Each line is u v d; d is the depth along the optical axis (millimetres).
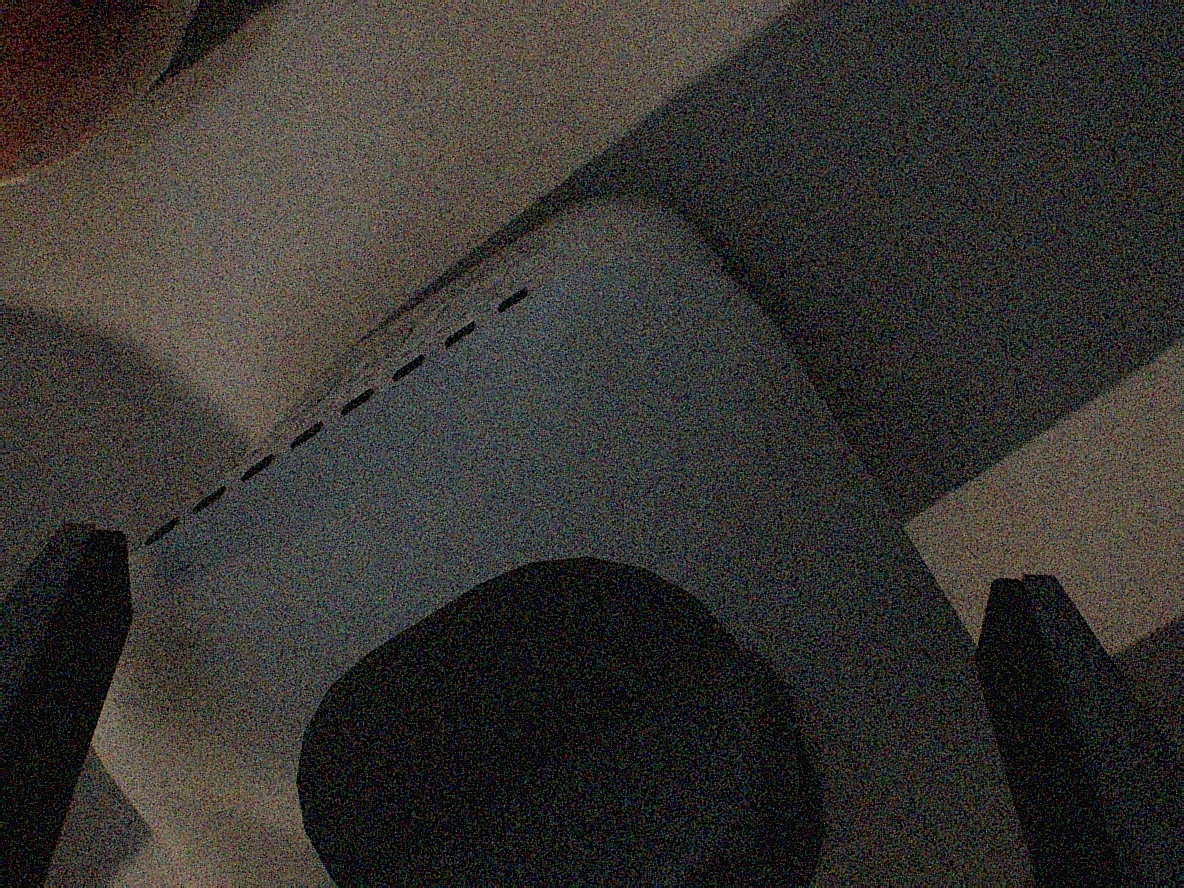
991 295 191
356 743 109
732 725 97
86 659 99
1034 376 193
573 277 110
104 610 103
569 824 98
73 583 103
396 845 110
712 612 107
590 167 188
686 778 94
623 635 107
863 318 192
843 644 110
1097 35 185
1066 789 93
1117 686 99
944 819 113
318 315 192
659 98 187
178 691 111
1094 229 190
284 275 191
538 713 108
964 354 193
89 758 204
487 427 108
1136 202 189
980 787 114
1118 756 93
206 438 195
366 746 109
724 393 108
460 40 185
